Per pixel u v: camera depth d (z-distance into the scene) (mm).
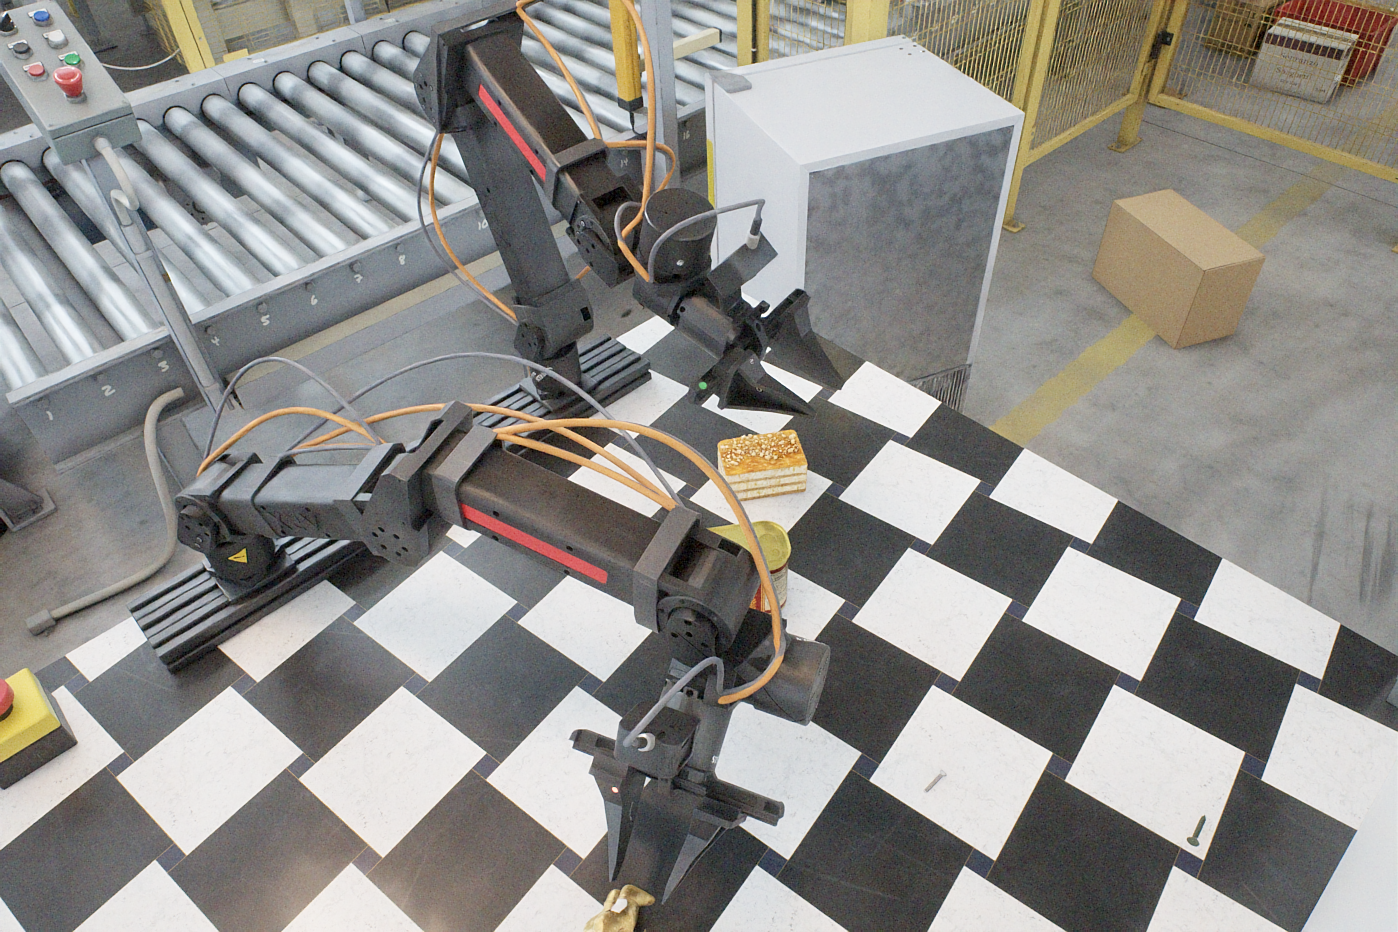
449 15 3214
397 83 2848
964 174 1838
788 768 828
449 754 847
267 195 2375
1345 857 744
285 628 953
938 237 1918
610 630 939
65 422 1910
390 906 753
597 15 3242
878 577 977
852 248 1848
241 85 2883
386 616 960
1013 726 851
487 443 691
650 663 910
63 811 817
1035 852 769
